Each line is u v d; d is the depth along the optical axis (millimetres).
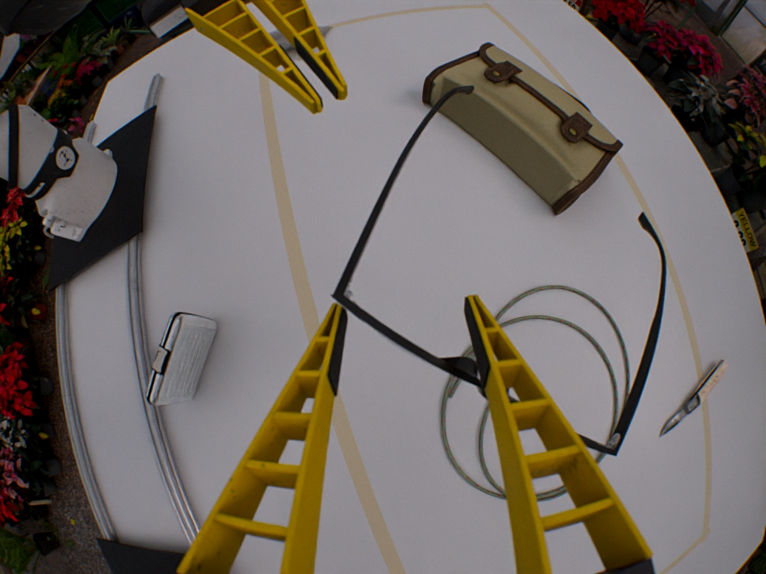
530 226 336
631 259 319
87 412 310
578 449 55
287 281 337
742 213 359
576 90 389
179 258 354
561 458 56
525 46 419
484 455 282
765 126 1301
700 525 206
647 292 308
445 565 251
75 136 1597
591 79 397
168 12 91
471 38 425
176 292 344
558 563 236
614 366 292
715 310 291
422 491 277
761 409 234
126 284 330
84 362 329
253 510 62
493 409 79
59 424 1040
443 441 289
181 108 428
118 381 320
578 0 538
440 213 346
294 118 394
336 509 276
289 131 388
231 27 96
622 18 579
